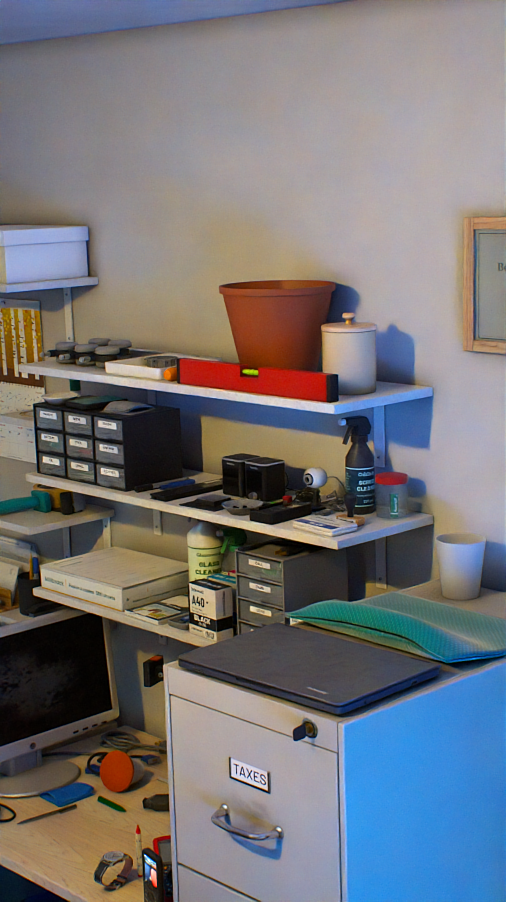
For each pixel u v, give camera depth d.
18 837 3.039
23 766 3.322
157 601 3.208
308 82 2.878
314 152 2.897
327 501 2.948
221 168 3.088
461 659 2.310
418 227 2.746
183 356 3.144
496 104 2.581
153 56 3.178
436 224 2.716
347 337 2.690
